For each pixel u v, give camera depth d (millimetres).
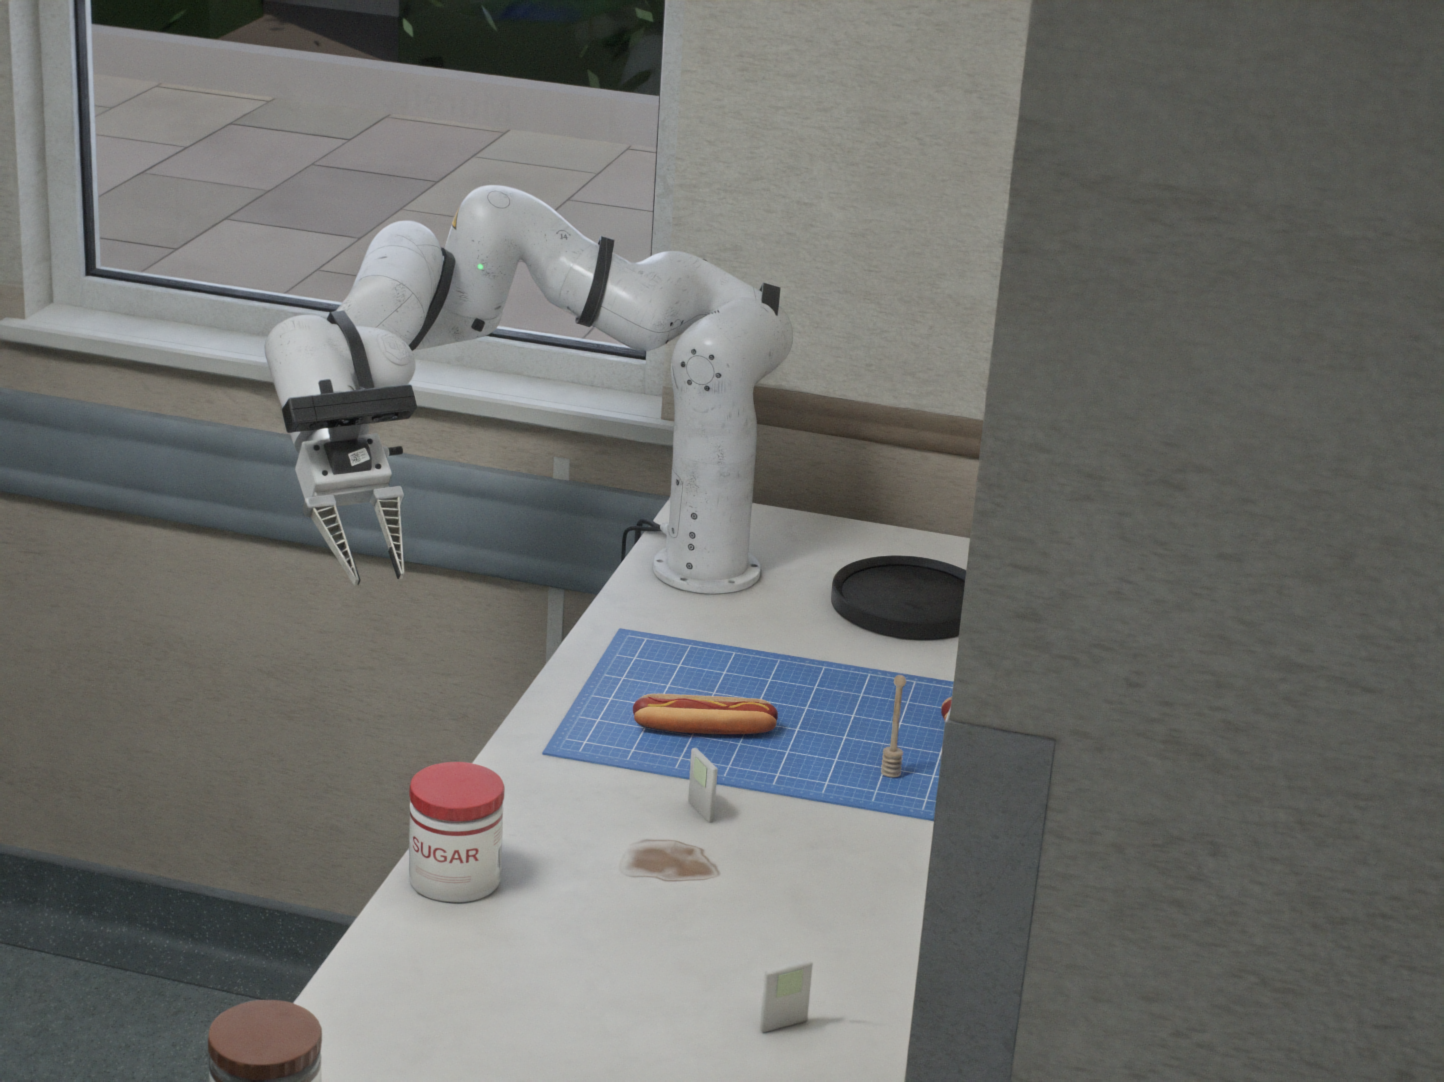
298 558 3504
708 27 3056
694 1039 2141
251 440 3426
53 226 3491
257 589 3541
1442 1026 1179
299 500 3441
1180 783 1167
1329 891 1168
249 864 3732
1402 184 1036
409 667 3524
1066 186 1073
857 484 3235
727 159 3114
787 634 2851
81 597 3627
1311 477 1094
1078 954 1216
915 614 2880
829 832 2463
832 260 3128
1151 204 1067
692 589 2933
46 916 3862
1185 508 1115
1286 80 1032
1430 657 1111
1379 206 1042
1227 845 1173
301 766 3638
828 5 3006
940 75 3003
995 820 1198
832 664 2784
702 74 3081
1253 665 1135
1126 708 1159
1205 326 1081
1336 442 1085
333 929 3734
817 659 2799
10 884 3866
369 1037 2117
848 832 2465
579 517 3339
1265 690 1138
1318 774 1147
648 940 2273
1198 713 1151
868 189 3081
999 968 1229
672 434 3250
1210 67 1038
